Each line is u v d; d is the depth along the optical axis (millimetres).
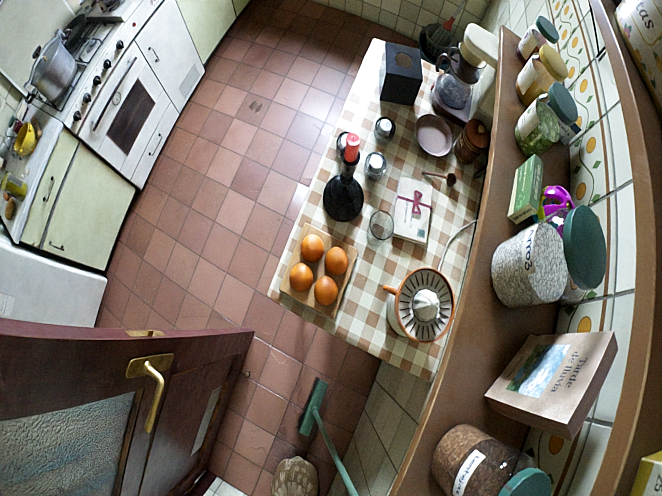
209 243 1649
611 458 71
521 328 363
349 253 843
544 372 265
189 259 1632
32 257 887
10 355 181
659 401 62
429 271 691
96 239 1376
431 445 336
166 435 758
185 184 1725
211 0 1533
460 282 836
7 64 650
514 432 332
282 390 1491
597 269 208
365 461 1049
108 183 1350
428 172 891
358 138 592
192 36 1546
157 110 1529
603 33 137
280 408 1471
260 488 1374
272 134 1779
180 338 679
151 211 1694
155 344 559
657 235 82
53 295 1075
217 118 1814
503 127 429
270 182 1716
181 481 1013
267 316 1568
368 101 959
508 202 401
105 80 1048
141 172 1597
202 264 1625
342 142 868
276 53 1918
